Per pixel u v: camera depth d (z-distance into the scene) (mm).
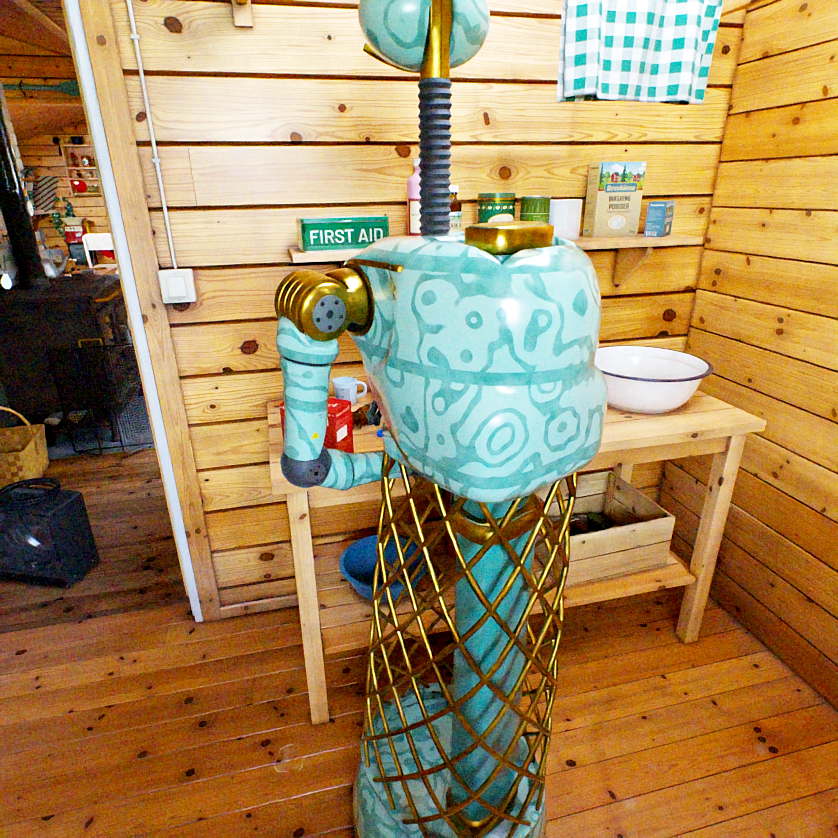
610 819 1211
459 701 827
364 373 1619
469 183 1489
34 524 2045
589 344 653
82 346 2892
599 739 1387
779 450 1533
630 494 1736
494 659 864
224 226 1391
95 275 3493
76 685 1574
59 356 2882
